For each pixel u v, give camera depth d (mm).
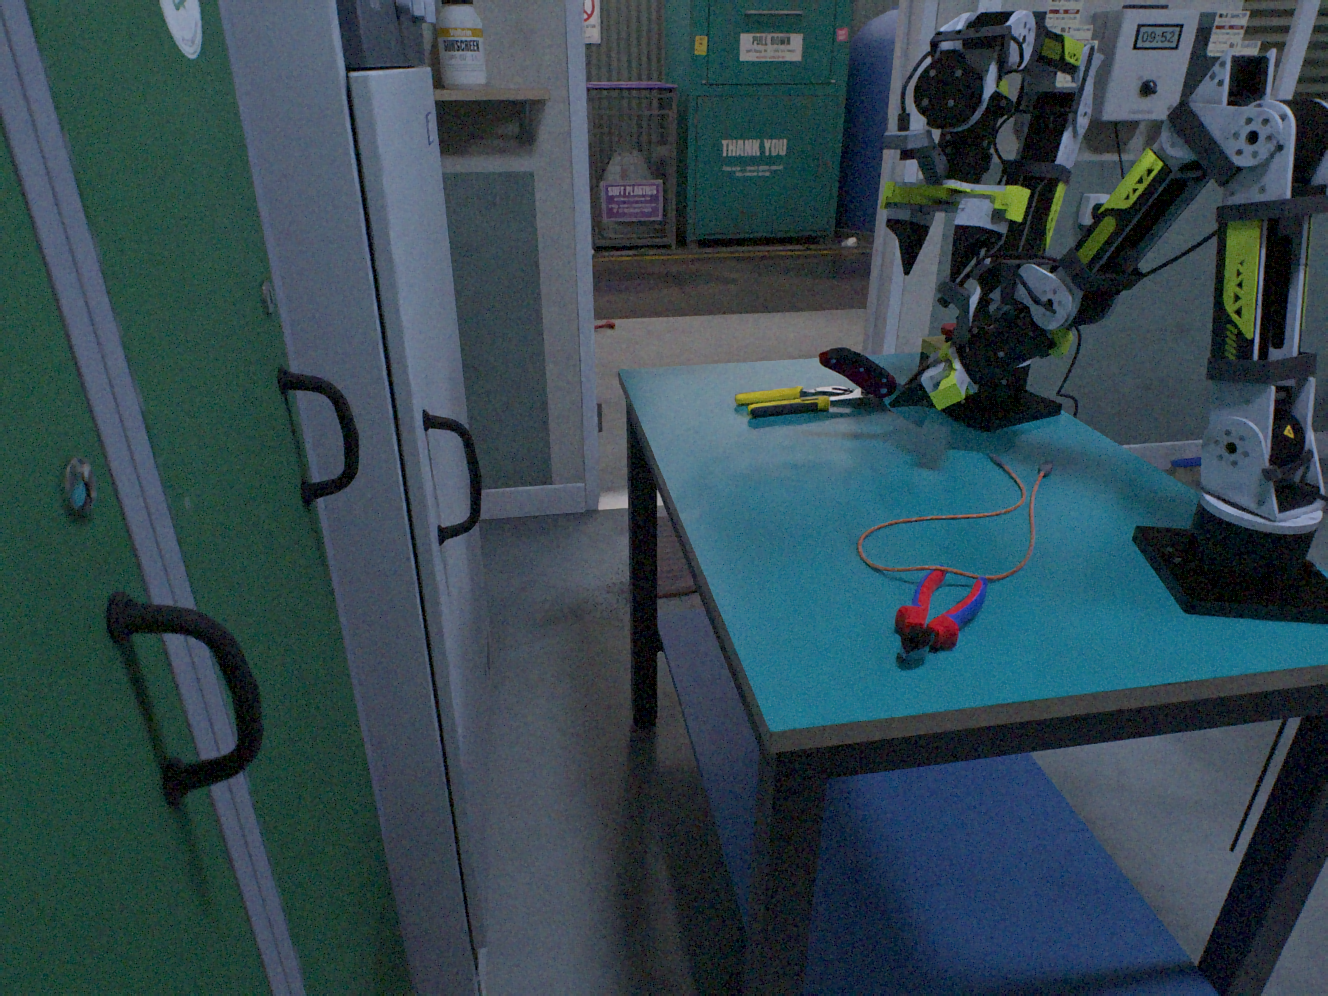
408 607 827
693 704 1391
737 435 1161
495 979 1223
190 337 457
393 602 822
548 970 1235
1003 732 705
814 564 863
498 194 2085
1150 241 882
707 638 1550
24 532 296
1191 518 949
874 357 1465
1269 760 985
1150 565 859
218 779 395
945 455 1101
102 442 357
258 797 511
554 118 2031
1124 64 2062
